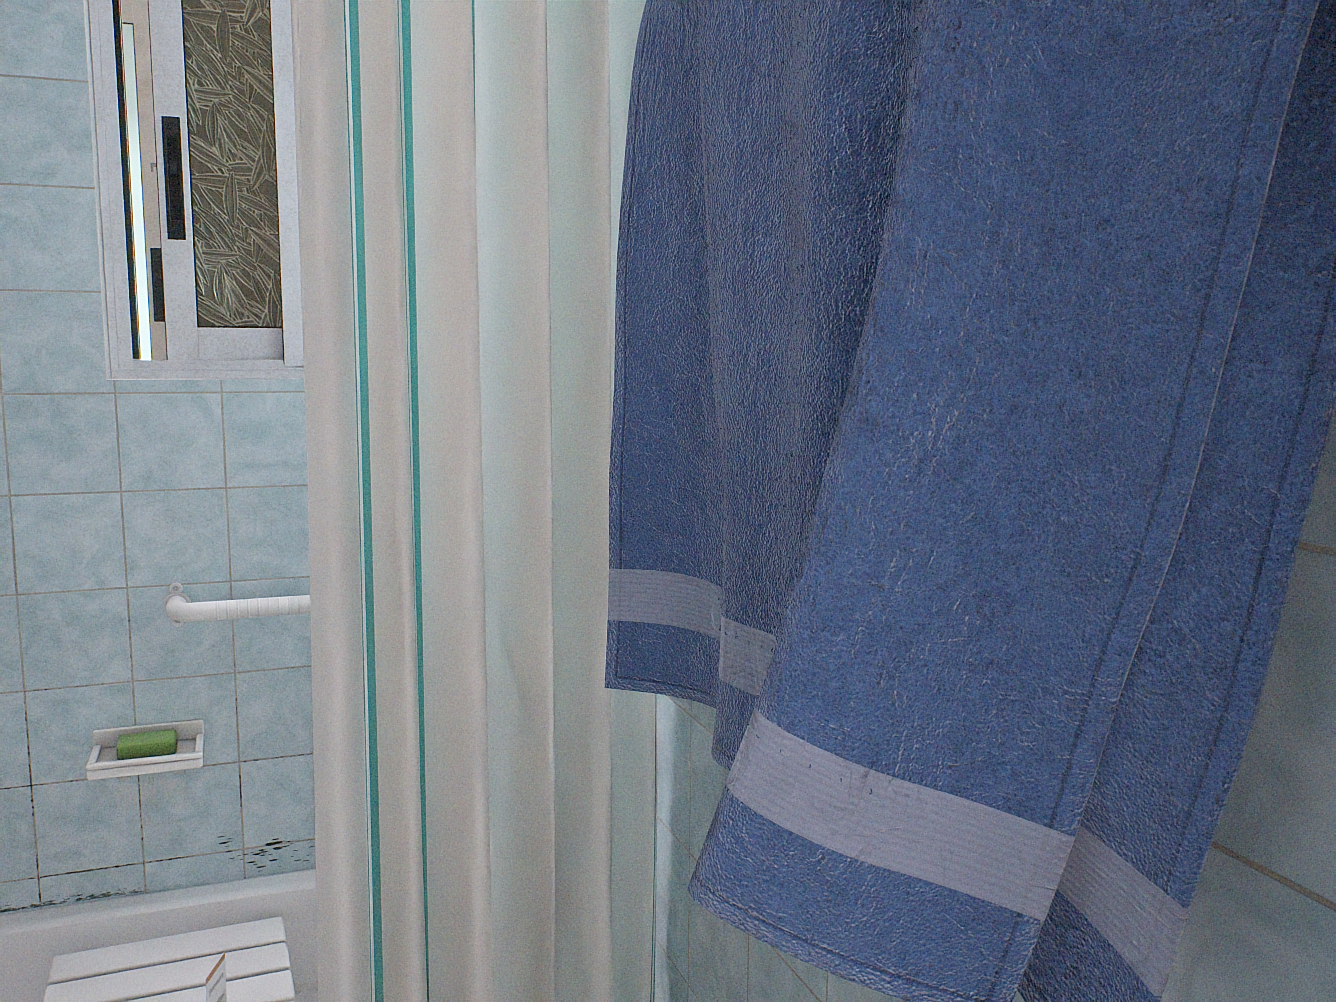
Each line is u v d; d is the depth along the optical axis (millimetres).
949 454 524
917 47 513
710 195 782
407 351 1149
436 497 1132
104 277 1736
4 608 1698
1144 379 486
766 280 736
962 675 537
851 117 630
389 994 1185
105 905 1781
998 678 533
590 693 1177
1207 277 466
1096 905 534
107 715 1769
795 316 696
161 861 1828
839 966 558
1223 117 456
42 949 1722
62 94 1634
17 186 1630
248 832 1870
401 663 1076
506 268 1138
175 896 1812
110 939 1755
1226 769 467
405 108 1131
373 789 1194
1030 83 501
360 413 1150
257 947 1683
